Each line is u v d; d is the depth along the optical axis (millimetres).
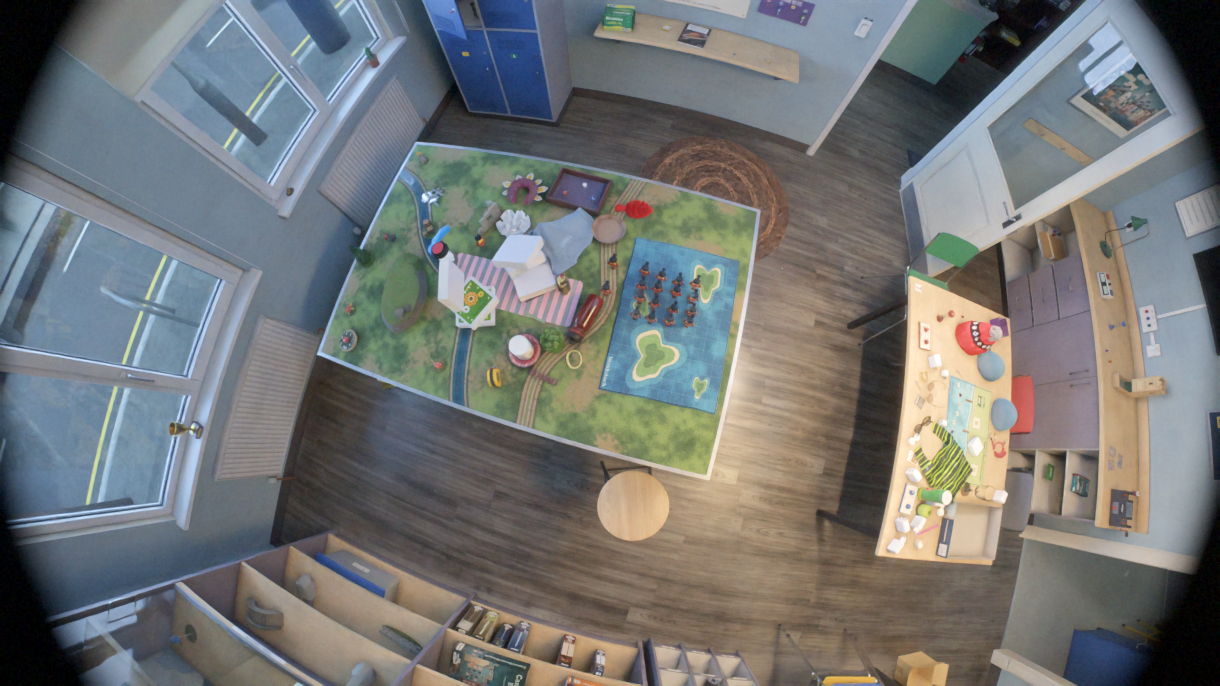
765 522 2142
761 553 2094
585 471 2231
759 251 2563
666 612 2013
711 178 2702
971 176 1877
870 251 2582
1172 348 1201
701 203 1645
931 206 2311
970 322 1574
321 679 1142
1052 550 1948
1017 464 2045
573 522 2157
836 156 2798
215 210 1294
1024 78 1345
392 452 2246
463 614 1822
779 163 2761
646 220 1622
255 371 1732
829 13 1620
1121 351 1465
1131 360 1448
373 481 2196
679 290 1455
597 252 1586
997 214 1666
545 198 1652
